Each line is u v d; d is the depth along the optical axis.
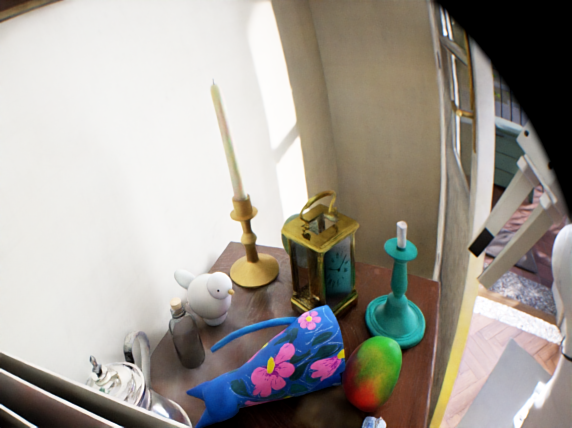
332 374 0.452
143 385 0.426
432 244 1.428
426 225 1.390
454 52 0.582
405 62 0.951
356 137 1.334
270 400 0.492
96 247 0.527
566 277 0.273
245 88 0.750
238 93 0.731
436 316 0.504
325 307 0.447
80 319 0.534
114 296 0.579
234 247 0.755
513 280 1.471
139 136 0.537
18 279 0.437
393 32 0.887
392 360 0.411
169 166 0.610
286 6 0.849
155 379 0.604
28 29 0.332
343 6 0.928
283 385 0.467
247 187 0.843
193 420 0.538
